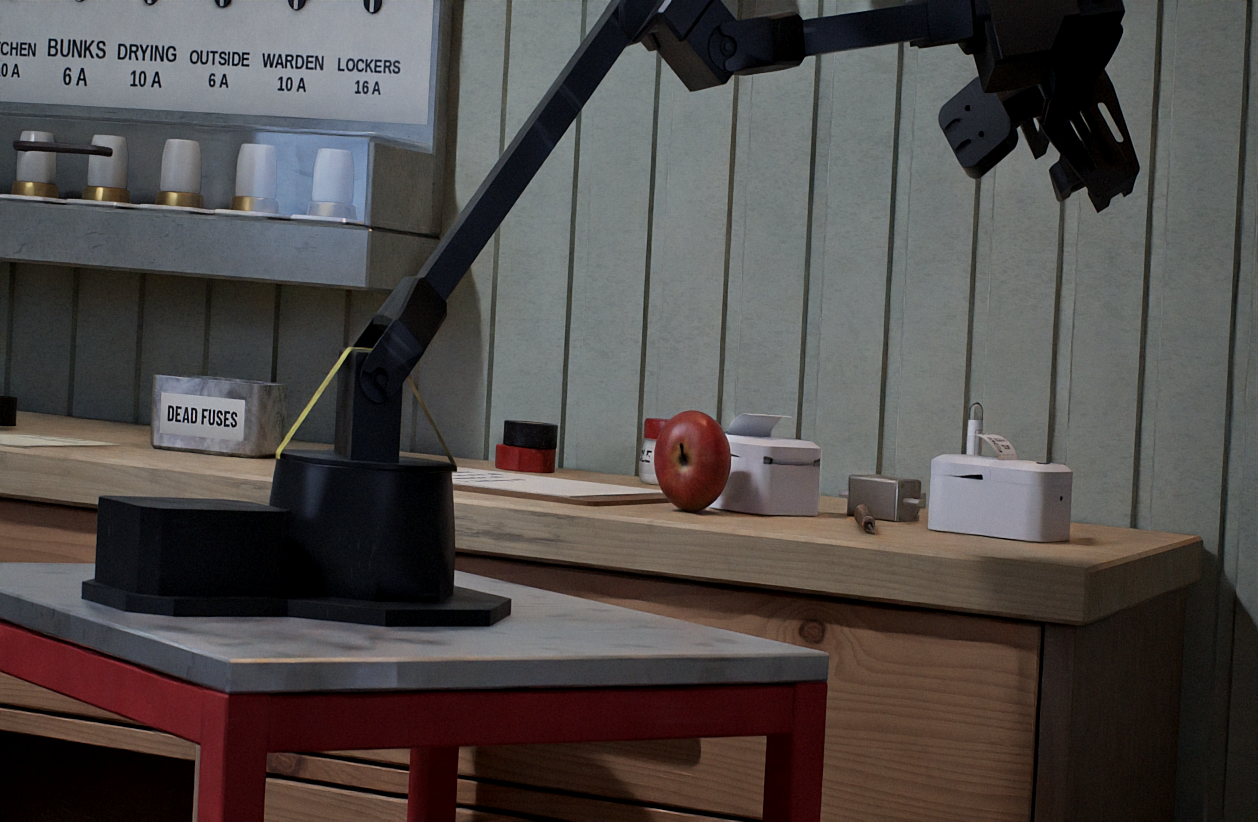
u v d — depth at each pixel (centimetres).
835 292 271.7
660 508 232.9
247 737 158.8
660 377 278.2
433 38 283.7
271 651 162.9
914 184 268.9
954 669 211.5
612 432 280.0
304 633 172.9
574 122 281.7
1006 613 208.6
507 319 285.0
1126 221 261.5
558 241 282.3
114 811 296.2
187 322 297.7
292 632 172.9
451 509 190.2
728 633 193.4
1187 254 259.4
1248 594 257.1
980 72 200.2
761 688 183.3
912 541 218.9
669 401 277.8
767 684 184.4
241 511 180.1
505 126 285.2
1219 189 258.3
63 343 303.3
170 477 234.4
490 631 182.5
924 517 250.5
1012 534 229.8
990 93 207.1
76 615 173.4
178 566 177.4
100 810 296.8
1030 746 209.3
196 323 297.3
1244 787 257.1
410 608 182.0
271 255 274.5
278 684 160.0
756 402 274.5
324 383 189.7
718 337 276.0
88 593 180.3
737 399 275.3
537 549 222.3
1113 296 261.9
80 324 303.3
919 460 268.5
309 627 176.3
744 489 234.9
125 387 300.4
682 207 277.5
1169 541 245.4
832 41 196.0
